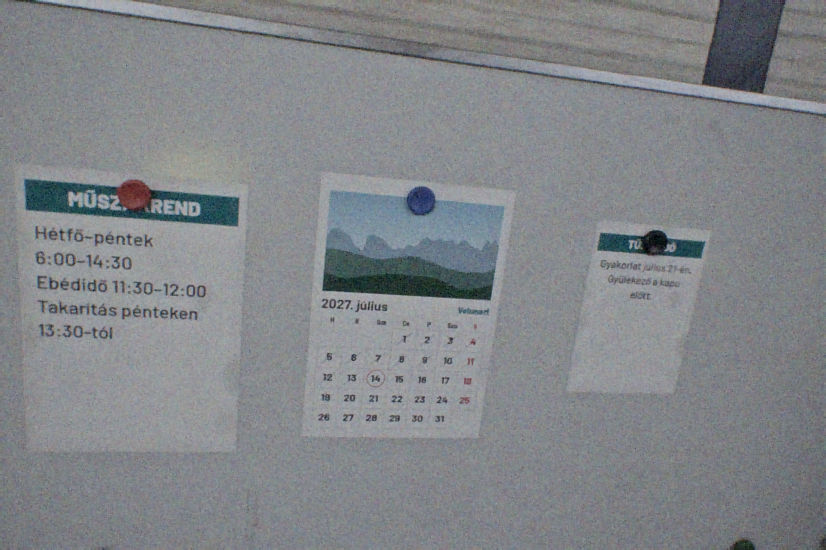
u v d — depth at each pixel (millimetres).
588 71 585
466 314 630
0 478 583
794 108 637
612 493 728
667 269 662
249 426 618
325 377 619
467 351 642
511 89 579
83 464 595
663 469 733
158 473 612
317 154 560
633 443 715
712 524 771
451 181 591
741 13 614
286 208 568
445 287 618
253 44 526
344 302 602
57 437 583
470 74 568
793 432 757
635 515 744
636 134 615
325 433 635
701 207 650
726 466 751
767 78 638
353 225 583
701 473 746
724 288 683
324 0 538
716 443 738
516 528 715
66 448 587
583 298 651
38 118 509
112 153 527
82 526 612
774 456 761
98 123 519
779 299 701
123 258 551
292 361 608
